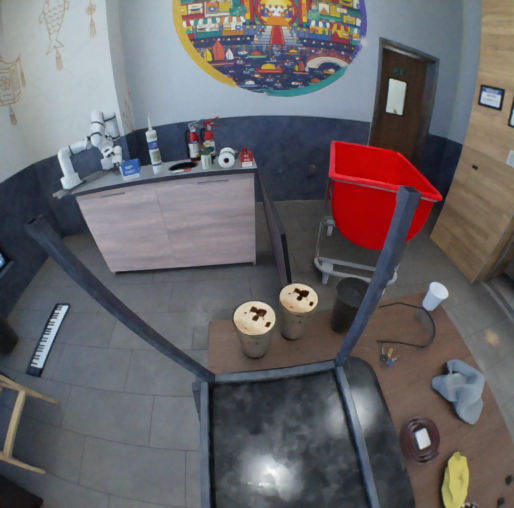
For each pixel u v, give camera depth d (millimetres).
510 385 742
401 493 208
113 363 1203
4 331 1087
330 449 313
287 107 2101
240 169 1325
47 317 1445
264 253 2017
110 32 1205
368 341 523
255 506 238
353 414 348
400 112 2617
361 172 1919
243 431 357
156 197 1413
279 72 1853
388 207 1121
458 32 1227
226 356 522
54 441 733
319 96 2021
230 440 342
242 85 1929
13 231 1568
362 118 2169
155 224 1544
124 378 1131
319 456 305
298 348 530
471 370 337
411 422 338
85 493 552
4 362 1046
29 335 1284
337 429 343
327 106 2092
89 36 1143
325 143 2362
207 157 1299
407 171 1428
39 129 1580
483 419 275
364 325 336
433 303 544
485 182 1262
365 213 1200
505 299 1253
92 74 1391
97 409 952
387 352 490
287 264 878
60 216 2264
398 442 294
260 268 1868
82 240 2339
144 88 1831
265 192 1066
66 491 525
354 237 1327
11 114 1309
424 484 218
